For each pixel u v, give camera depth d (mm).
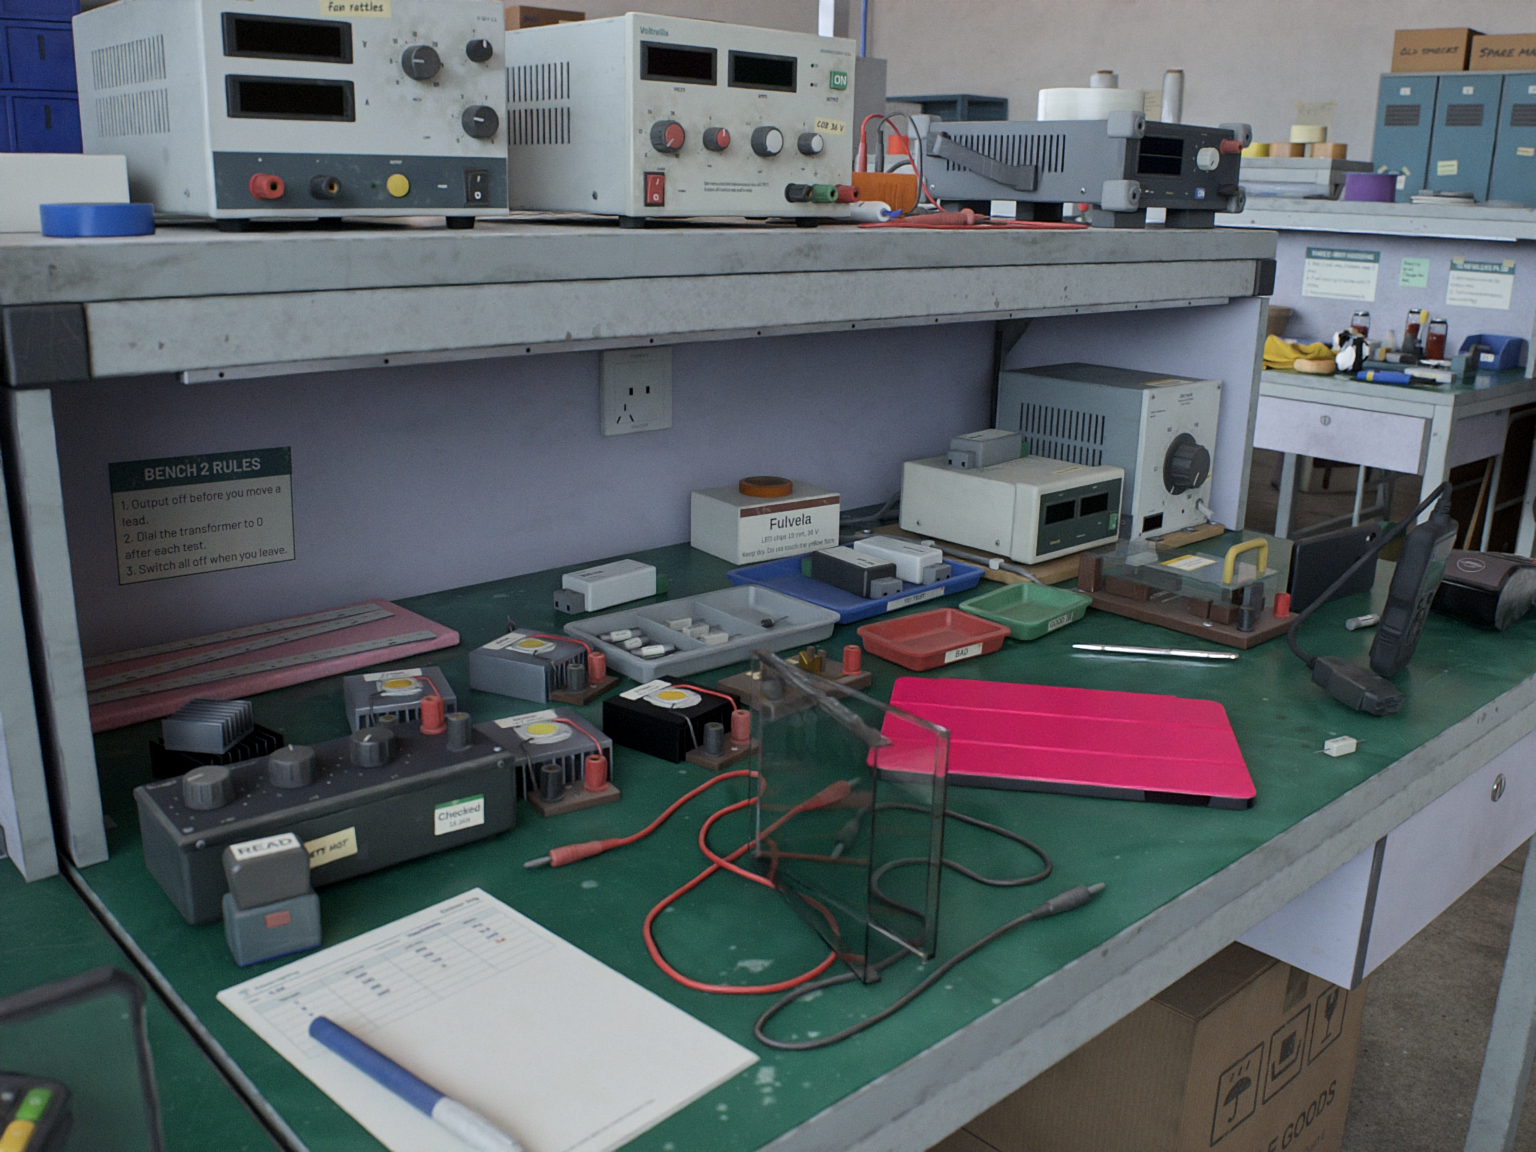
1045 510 1329
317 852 716
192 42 768
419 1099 550
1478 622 1220
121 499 1058
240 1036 604
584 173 980
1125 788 862
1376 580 1379
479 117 863
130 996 399
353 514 1198
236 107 774
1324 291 3844
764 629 1126
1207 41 7522
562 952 676
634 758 913
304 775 727
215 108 767
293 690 1019
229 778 705
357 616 1151
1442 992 2071
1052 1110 1330
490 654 1020
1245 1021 1266
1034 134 1376
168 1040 599
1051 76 8313
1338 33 6976
